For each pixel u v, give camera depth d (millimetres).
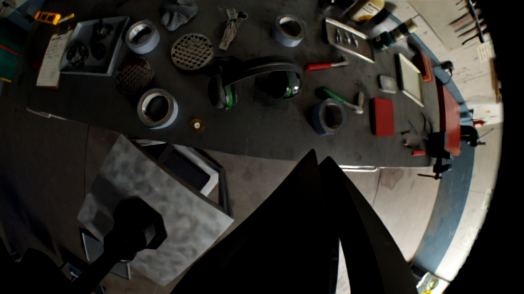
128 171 495
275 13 518
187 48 484
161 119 478
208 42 488
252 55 500
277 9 520
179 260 465
